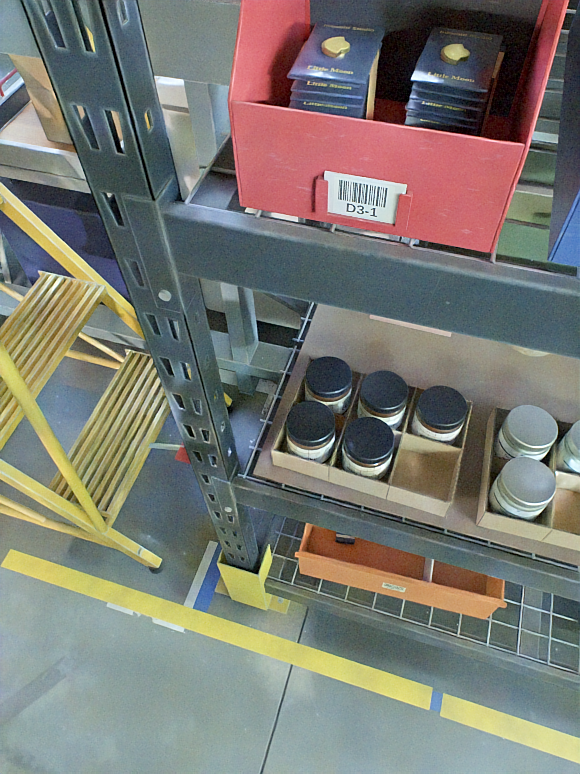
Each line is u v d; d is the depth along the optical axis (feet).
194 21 3.199
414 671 4.688
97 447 5.024
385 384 3.015
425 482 2.997
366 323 3.632
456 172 1.332
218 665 4.743
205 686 4.657
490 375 3.385
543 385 3.337
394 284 1.556
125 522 5.461
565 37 2.734
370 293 1.610
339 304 1.684
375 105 1.678
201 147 3.872
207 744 4.430
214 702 4.591
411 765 4.327
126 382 5.432
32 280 6.698
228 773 4.322
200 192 1.696
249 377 5.984
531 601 4.377
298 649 4.798
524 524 2.718
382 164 1.373
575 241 1.393
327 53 1.432
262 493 3.013
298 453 2.956
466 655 4.338
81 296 4.934
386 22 1.694
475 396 3.304
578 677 4.053
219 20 3.153
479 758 4.343
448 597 4.086
